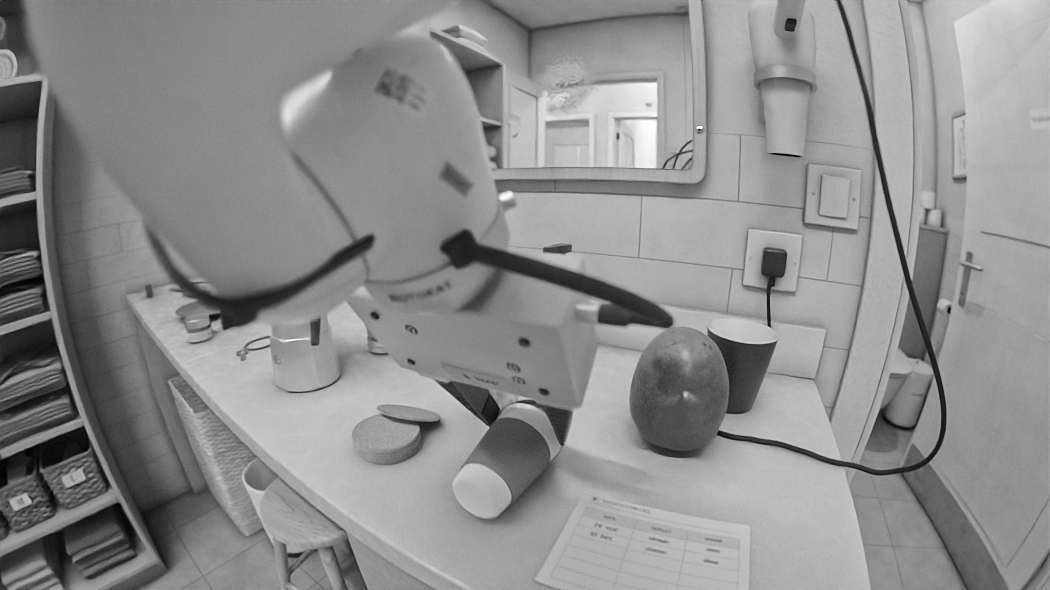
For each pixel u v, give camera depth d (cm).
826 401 50.9
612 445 39.0
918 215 38.7
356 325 74.4
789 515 26.3
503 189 71.1
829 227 46.5
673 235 58.6
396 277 15.3
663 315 15.4
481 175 15.2
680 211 57.2
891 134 37.5
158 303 85.6
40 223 45.9
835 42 39.0
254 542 102.2
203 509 109.6
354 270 12.2
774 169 48.9
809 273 49.4
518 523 28.6
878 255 42.4
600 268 65.6
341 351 61.5
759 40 37.4
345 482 31.8
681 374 31.7
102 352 87.0
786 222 49.7
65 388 59.3
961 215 124.7
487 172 15.7
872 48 35.4
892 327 42.8
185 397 112.4
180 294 95.9
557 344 18.2
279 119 6.2
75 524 56.2
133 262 96.7
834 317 48.5
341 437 38.6
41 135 40.9
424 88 11.6
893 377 133.3
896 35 32.5
